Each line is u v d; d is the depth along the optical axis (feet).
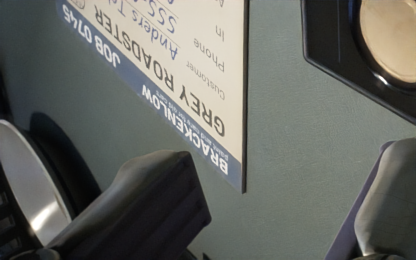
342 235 0.391
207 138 1.118
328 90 0.867
